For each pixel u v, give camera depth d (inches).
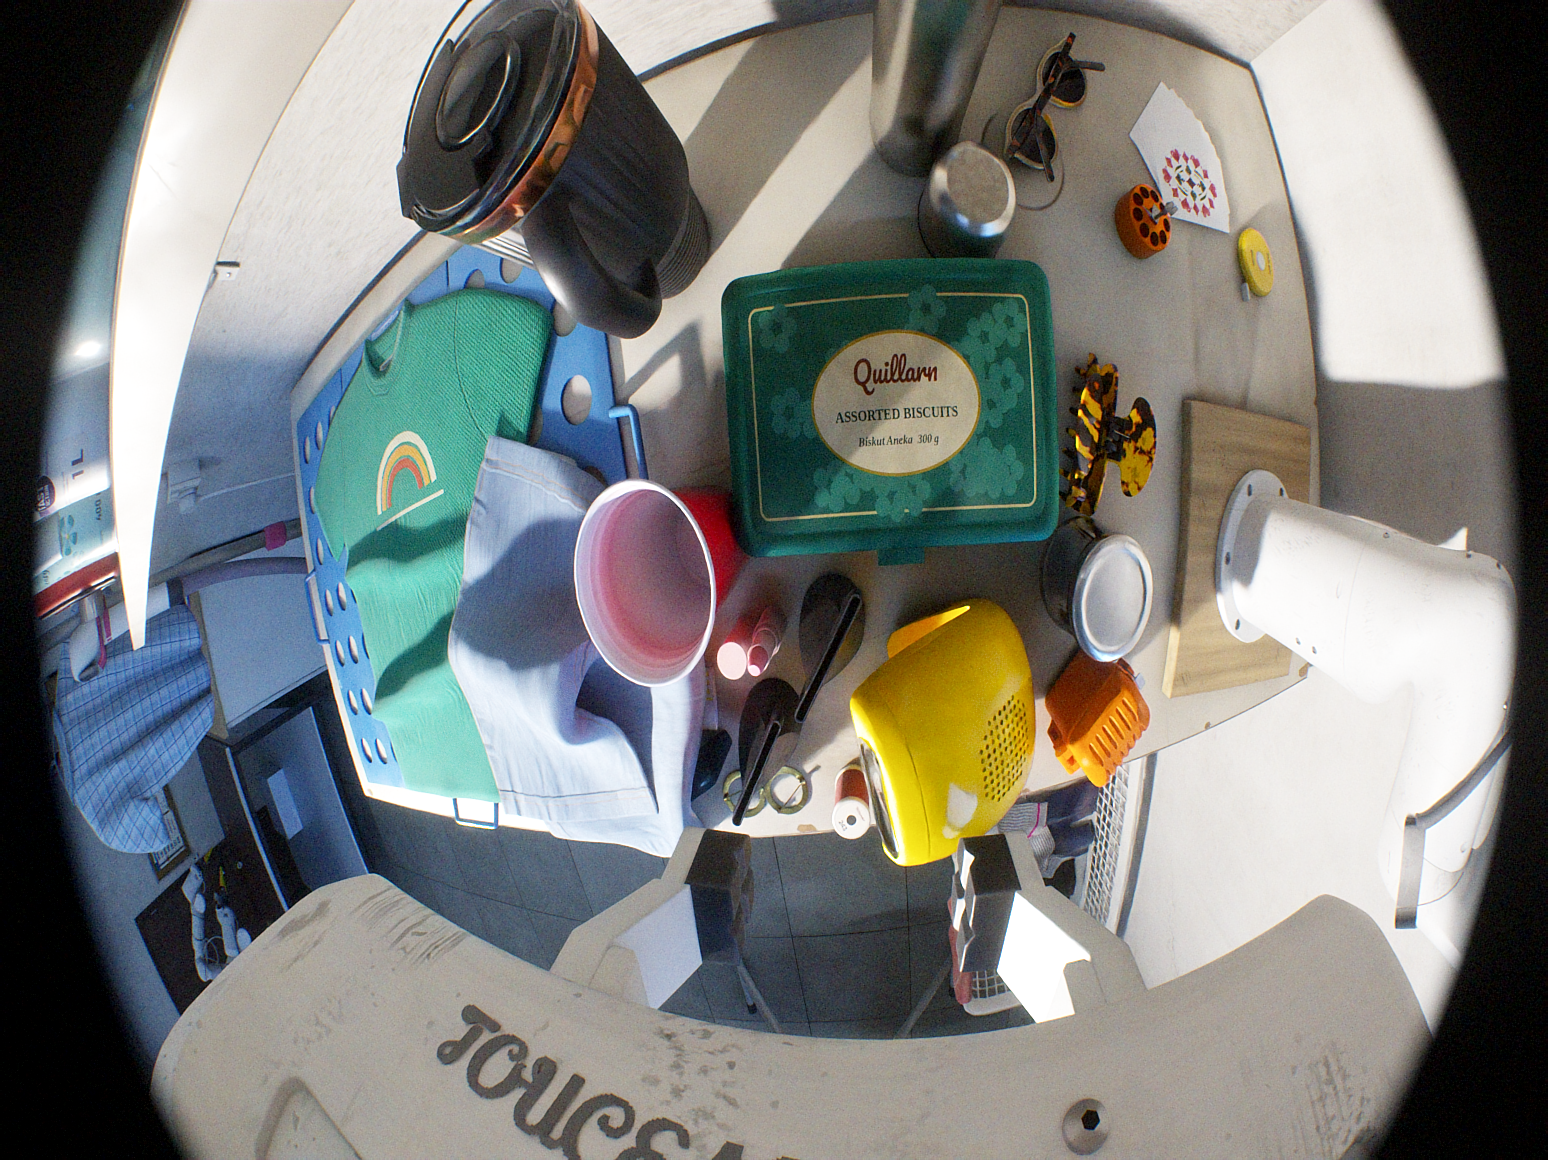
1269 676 11.61
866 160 12.16
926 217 11.24
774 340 11.31
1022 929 2.77
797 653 15.19
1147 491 12.34
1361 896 5.94
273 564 19.32
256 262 8.63
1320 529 7.02
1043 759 14.47
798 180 12.60
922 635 13.02
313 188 8.48
